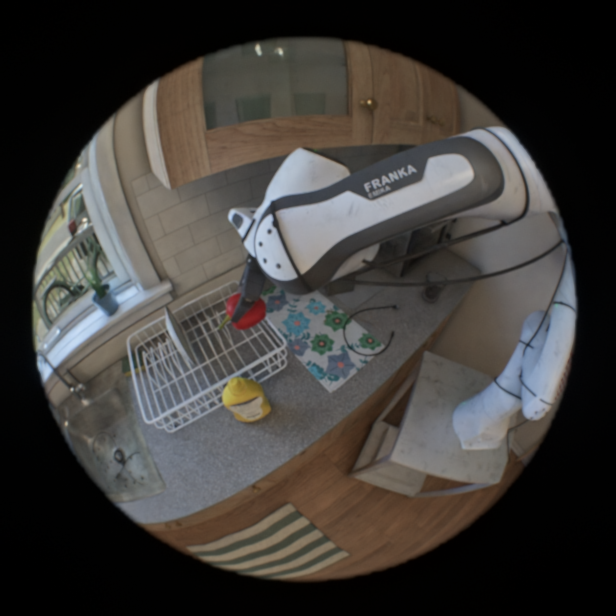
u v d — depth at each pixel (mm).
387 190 159
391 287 899
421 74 352
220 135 283
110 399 627
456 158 128
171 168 271
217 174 602
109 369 665
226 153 310
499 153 115
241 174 650
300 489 1124
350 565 688
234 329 788
